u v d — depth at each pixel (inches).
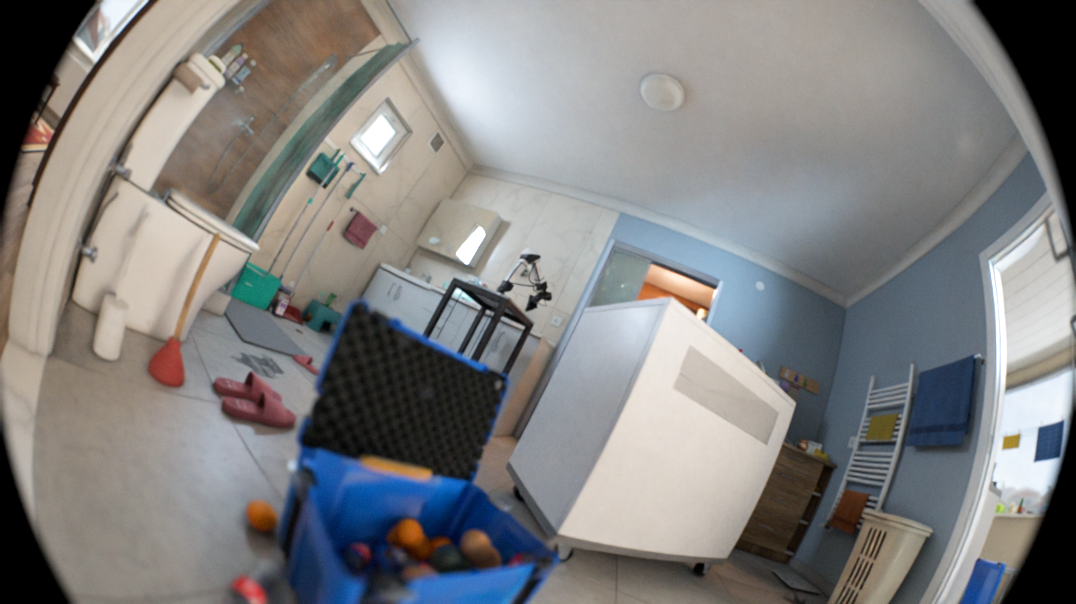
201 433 19.24
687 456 39.37
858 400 68.44
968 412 21.57
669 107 68.97
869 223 59.76
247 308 65.05
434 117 116.92
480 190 146.63
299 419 36.83
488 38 72.52
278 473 23.62
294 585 12.87
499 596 18.05
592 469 35.13
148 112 11.98
